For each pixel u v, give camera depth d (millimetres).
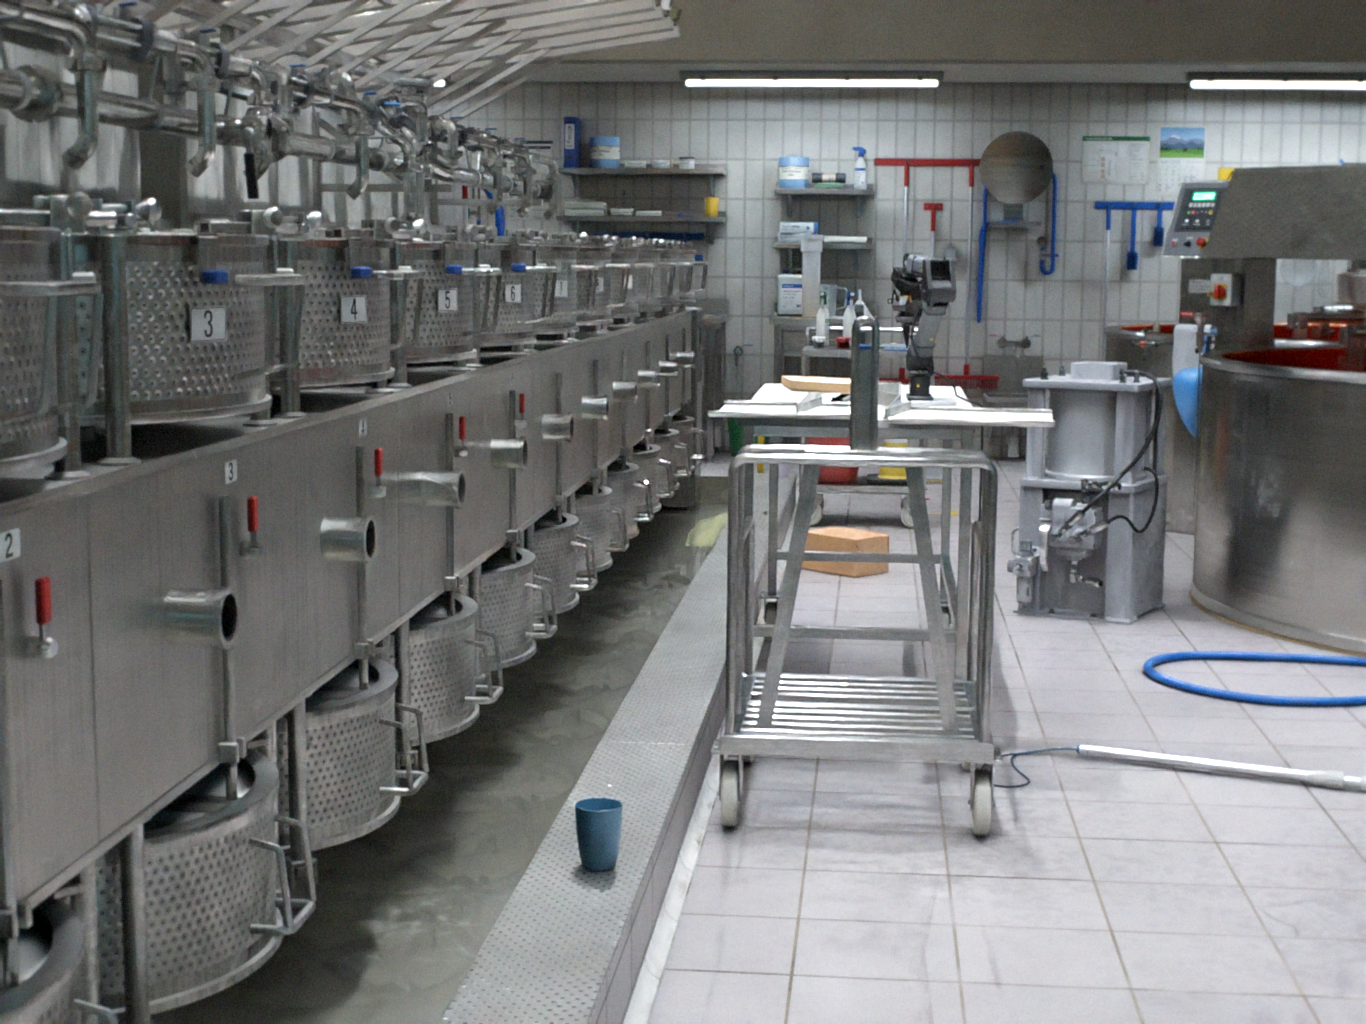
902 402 5586
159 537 2391
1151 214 12091
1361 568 6226
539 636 4645
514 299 4495
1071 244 12165
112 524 2241
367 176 5849
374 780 3277
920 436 5080
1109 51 10572
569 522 5355
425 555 3823
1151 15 10524
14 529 1981
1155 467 7070
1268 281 7967
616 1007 3037
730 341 12462
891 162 12197
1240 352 7646
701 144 12313
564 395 5488
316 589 3076
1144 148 12039
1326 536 6328
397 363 3660
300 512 2981
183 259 2401
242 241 2495
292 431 2924
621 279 5896
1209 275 8834
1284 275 12059
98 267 2320
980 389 12343
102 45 4161
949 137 12152
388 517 3524
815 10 10700
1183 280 8945
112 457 2305
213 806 2636
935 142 12165
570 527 5296
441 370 4231
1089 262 12169
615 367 6547
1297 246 7534
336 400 3349
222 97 6050
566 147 12104
